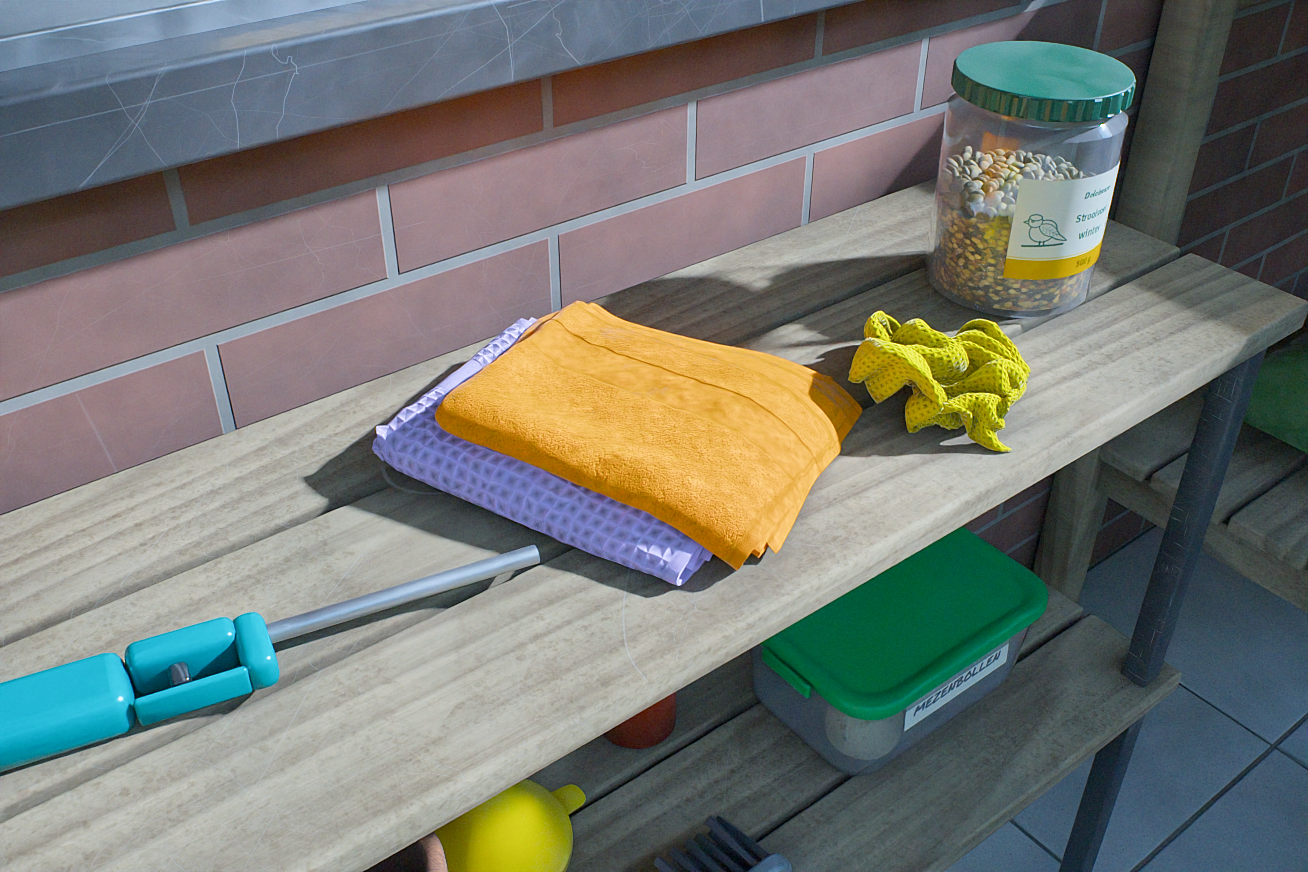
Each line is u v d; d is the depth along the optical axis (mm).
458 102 689
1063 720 958
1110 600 1510
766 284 817
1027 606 931
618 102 758
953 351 692
